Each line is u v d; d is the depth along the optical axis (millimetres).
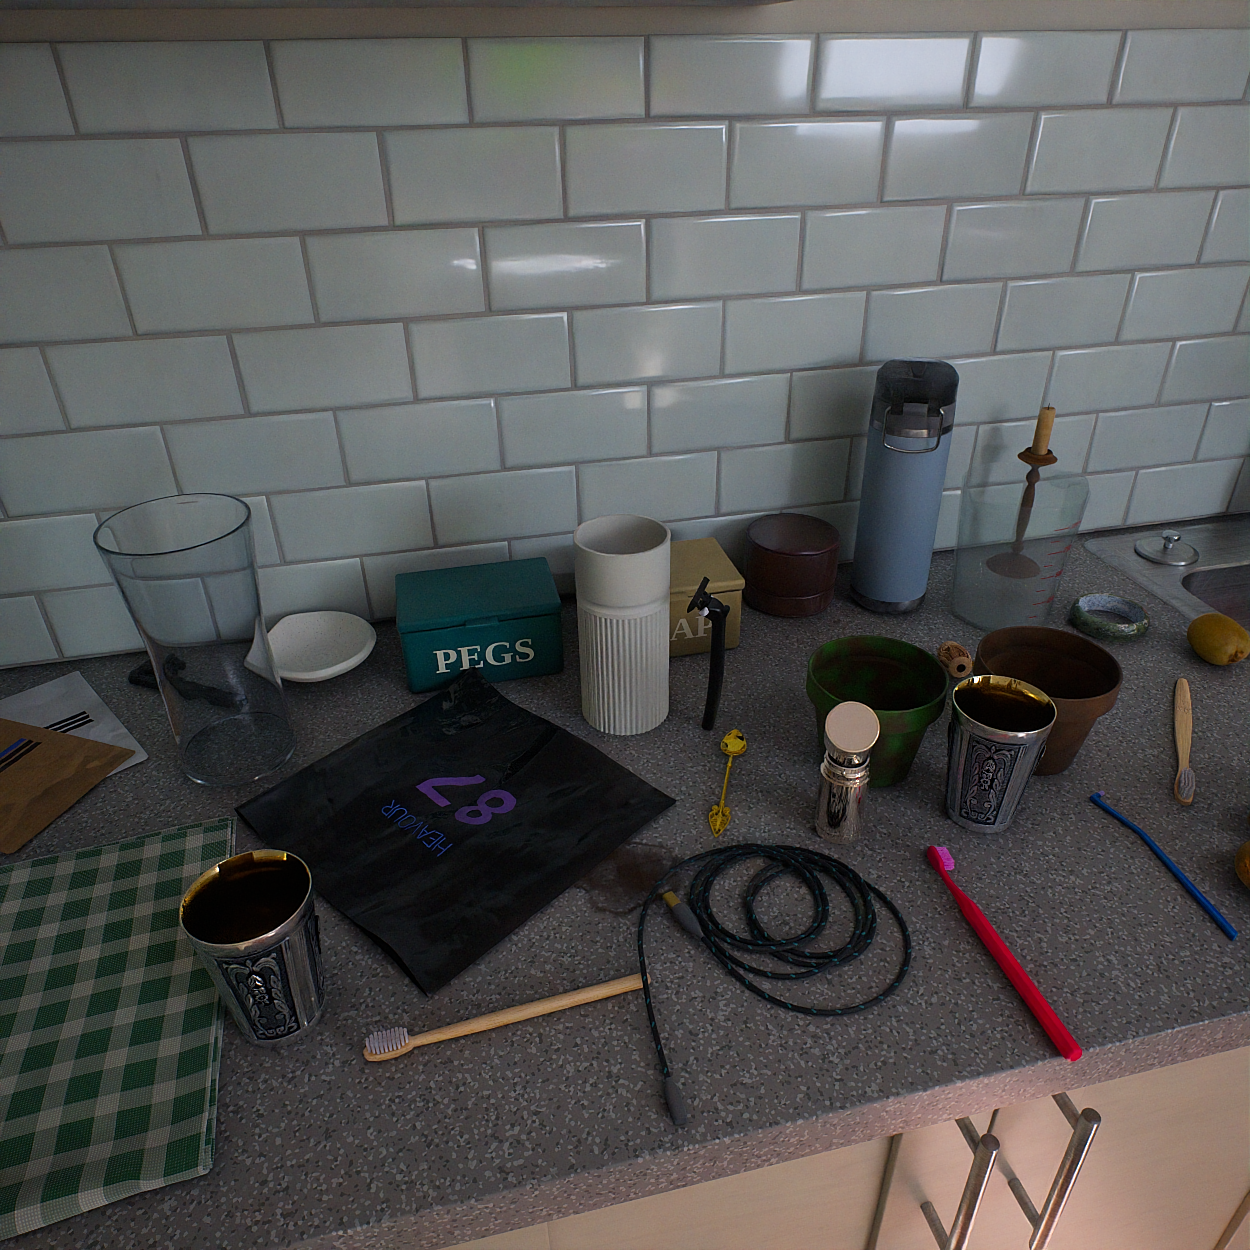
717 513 1017
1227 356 1063
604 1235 628
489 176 798
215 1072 544
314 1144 513
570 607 1015
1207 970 601
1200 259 994
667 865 687
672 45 780
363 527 931
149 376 817
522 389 898
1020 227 930
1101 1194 778
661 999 589
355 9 726
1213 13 876
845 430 1000
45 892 666
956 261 932
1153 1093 707
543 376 896
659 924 640
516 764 784
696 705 857
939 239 918
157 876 677
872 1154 656
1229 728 816
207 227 771
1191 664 902
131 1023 573
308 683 897
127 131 726
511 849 691
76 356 796
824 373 961
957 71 842
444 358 867
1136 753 789
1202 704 847
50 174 728
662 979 602
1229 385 1084
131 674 900
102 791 767
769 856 693
